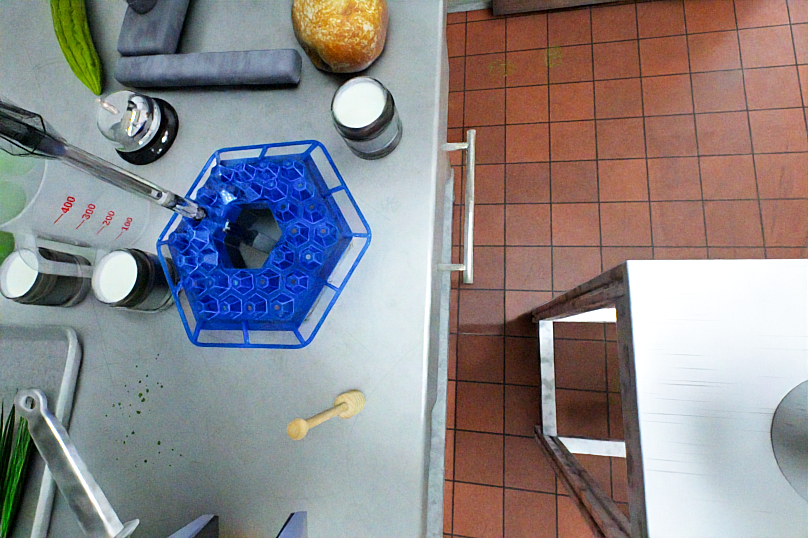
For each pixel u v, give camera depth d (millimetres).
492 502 1092
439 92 364
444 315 1014
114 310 386
